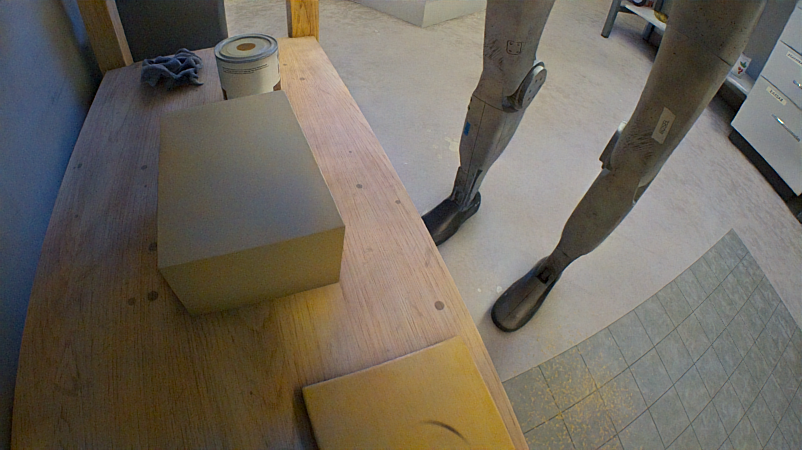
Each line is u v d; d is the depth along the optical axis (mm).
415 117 1010
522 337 546
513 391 481
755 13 132
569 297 586
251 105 455
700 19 181
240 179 362
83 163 559
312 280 374
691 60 205
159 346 345
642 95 283
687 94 222
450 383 290
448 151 902
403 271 400
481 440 247
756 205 655
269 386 316
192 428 285
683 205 708
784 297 411
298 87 685
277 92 474
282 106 450
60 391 300
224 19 972
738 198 691
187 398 306
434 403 278
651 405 391
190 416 293
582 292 589
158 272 410
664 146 272
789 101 559
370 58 1274
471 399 276
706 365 398
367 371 306
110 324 361
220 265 310
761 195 681
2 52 445
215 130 421
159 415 293
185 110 455
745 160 820
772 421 241
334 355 336
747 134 796
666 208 709
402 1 1501
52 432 267
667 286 554
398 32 1449
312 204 335
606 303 561
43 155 558
